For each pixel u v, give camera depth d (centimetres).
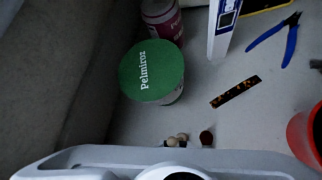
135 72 19.0
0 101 14.6
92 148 12.2
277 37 26.0
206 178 6.6
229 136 22.8
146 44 20.1
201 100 25.9
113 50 27.6
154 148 12.4
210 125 24.1
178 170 6.7
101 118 26.7
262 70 24.8
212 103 24.4
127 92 18.3
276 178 8.5
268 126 21.9
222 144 22.7
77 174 6.6
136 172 8.9
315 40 24.2
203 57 28.6
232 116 23.7
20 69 15.8
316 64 21.6
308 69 23.0
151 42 20.0
